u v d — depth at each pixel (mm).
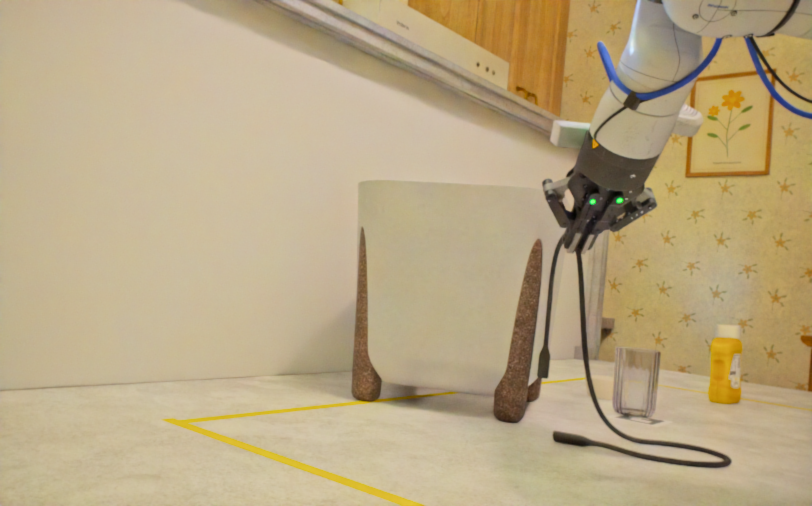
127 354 936
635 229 2498
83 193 879
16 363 829
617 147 674
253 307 1092
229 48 1032
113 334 919
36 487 498
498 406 910
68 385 878
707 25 556
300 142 1147
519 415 905
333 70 1194
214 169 1024
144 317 952
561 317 1884
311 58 1155
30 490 491
